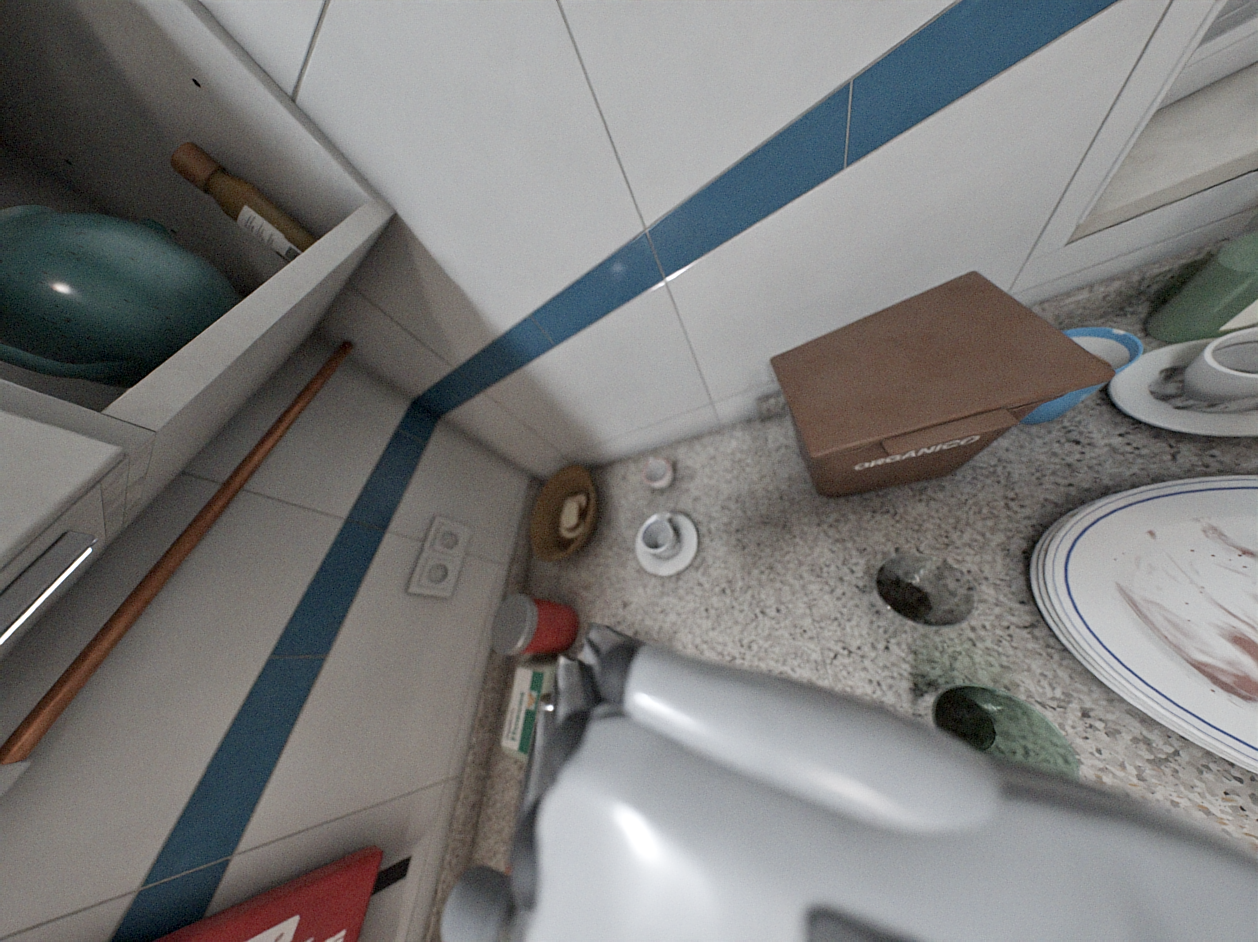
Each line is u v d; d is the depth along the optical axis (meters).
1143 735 0.247
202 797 0.309
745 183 0.296
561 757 0.069
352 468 0.482
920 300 0.325
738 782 0.057
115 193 0.310
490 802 0.525
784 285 0.377
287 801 0.356
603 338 0.454
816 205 0.308
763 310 0.406
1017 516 0.340
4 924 0.228
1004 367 0.258
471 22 0.224
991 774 0.052
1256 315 0.291
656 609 0.520
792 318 0.414
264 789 0.344
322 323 0.451
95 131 0.271
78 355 0.209
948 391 0.273
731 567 0.484
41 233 0.188
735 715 0.062
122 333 0.212
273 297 0.222
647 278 0.376
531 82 0.247
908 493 0.404
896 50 0.227
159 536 0.319
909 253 0.342
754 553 0.475
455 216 0.329
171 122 0.264
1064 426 0.353
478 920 0.087
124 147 0.279
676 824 0.054
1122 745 0.250
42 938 0.238
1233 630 0.237
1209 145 0.282
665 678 0.070
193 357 0.184
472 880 0.095
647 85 0.246
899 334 0.321
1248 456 0.279
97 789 0.266
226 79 0.242
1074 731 0.264
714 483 0.571
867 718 0.060
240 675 0.346
